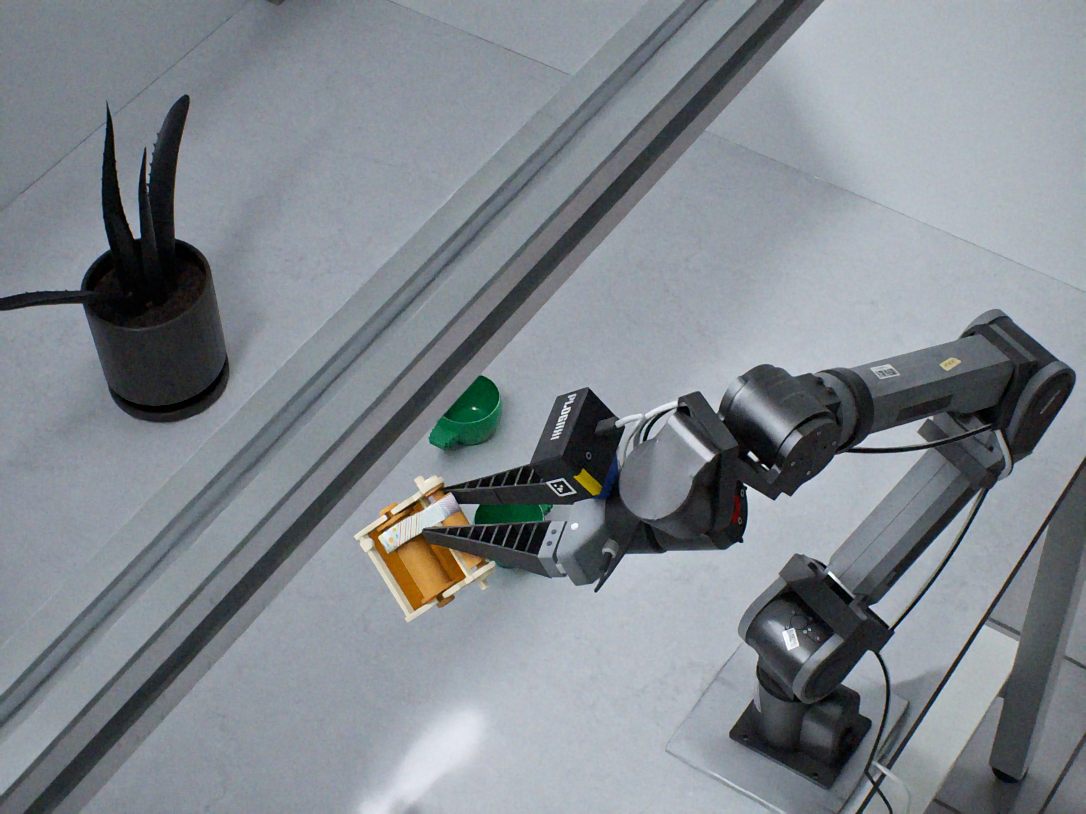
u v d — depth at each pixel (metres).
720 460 1.368
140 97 2.377
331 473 0.684
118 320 1.970
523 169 0.767
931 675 1.807
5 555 1.939
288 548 0.683
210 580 0.646
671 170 2.254
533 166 0.772
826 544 1.908
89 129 2.330
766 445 1.410
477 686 1.820
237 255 2.195
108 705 0.624
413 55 2.405
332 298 2.146
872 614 1.681
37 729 0.610
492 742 1.781
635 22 0.820
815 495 1.946
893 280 2.130
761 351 2.071
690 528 1.394
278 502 0.664
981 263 2.141
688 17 0.834
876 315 2.098
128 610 0.639
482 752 1.775
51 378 2.088
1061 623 2.393
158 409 2.036
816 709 1.695
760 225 2.191
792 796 1.723
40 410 2.059
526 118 2.322
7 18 2.137
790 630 1.653
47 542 1.947
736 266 2.152
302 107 2.351
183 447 2.019
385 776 1.763
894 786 2.418
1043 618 2.407
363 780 1.761
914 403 1.488
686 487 1.365
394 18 2.453
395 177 2.265
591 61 0.805
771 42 0.855
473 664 1.836
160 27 2.362
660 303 2.121
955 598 1.861
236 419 0.689
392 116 2.334
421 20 2.448
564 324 2.107
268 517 0.661
